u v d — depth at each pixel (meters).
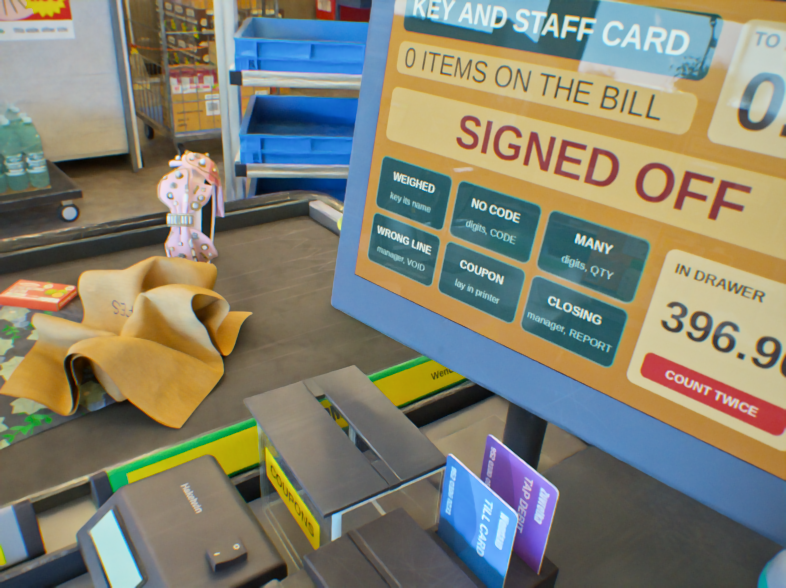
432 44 0.396
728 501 0.332
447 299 0.425
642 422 0.355
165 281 0.729
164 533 0.389
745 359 0.313
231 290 0.842
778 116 0.285
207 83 3.869
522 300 0.388
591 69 0.335
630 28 0.319
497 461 0.372
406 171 0.428
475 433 0.610
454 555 0.372
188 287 0.638
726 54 0.294
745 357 0.313
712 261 0.314
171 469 0.436
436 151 0.409
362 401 0.470
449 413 0.655
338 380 0.491
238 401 0.643
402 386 0.628
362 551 0.347
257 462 0.546
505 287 0.395
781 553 0.238
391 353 0.736
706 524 0.439
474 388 0.663
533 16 0.350
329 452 0.421
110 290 0.696
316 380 0.489
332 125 1.672
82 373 0.647
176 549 0.379
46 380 0.622
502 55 0.367
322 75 1.260
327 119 1.691
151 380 0.614
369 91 0.437
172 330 0.669
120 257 0.906
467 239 0.406
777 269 0.297
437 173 0.412
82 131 3.563
